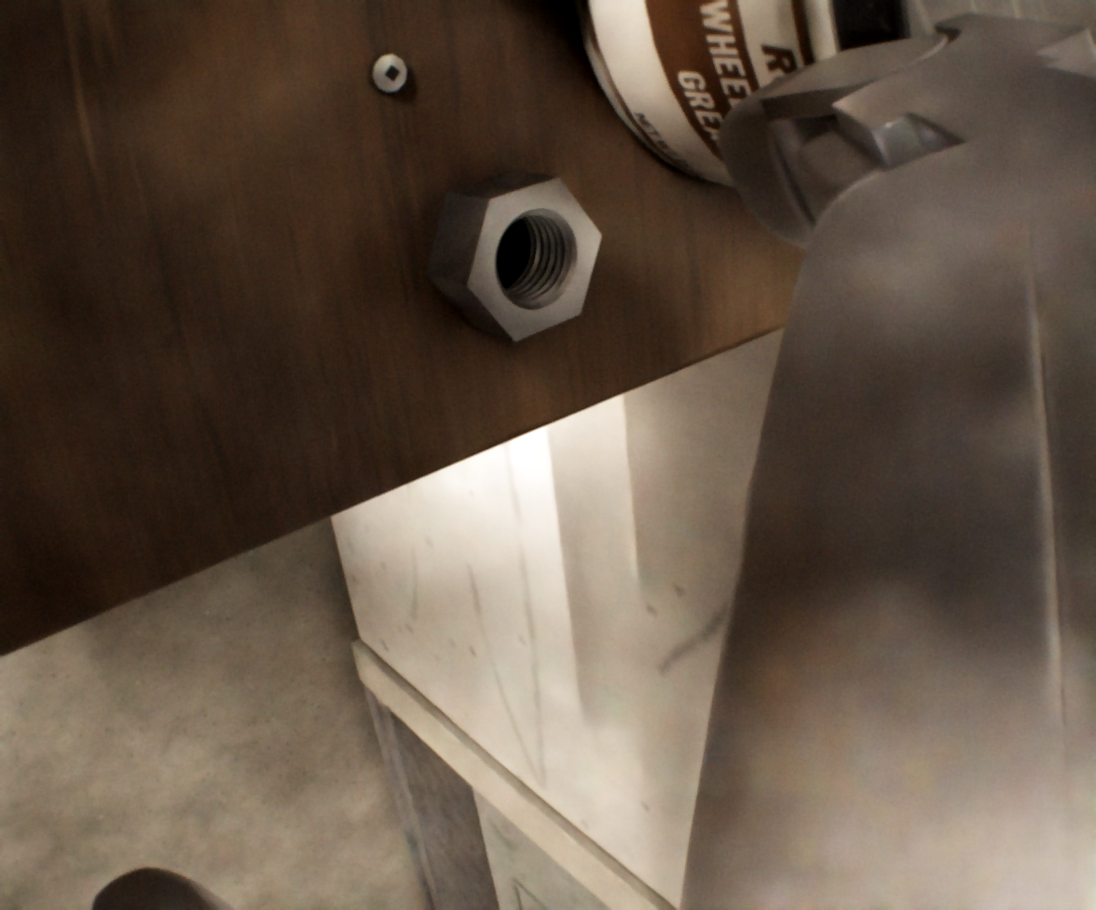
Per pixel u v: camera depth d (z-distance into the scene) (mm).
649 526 716
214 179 177
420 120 199
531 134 216
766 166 124
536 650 928
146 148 167
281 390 198
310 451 206
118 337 174
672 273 253
